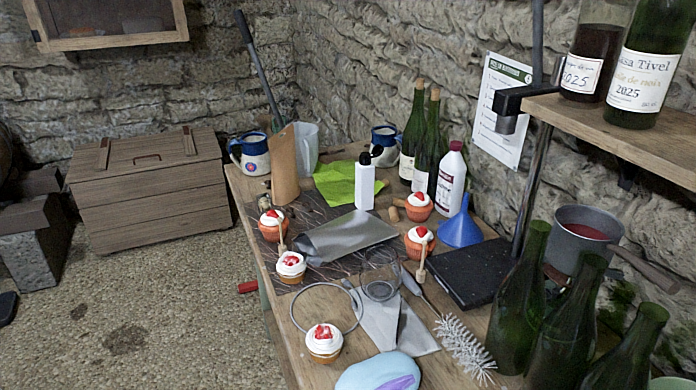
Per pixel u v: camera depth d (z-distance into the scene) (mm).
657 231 733
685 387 679
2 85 2168
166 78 2430
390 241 1088
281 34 2544
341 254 994
